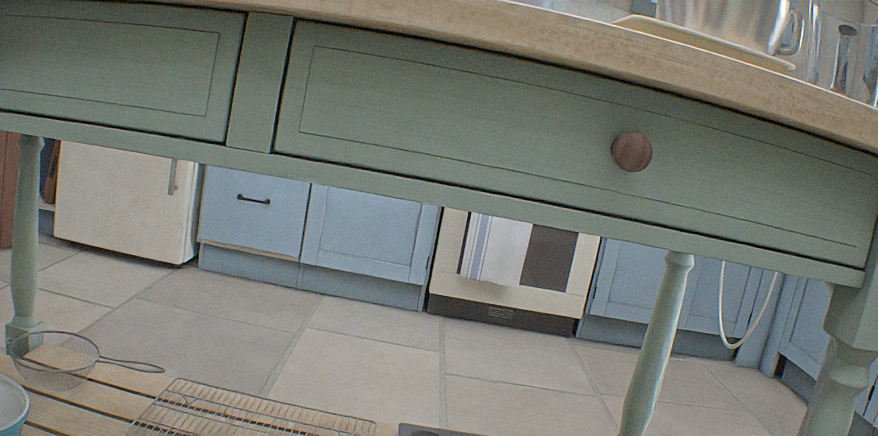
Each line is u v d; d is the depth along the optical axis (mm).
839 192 561
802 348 2321
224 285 2445
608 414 1941
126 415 1059
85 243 2407
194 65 532
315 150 550
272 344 1989
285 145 548
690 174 556
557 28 489
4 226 2193
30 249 1153
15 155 2182
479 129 547
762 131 550
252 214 2471
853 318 587
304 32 531
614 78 558
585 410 1941
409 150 550
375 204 2480
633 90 543
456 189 557
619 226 565
